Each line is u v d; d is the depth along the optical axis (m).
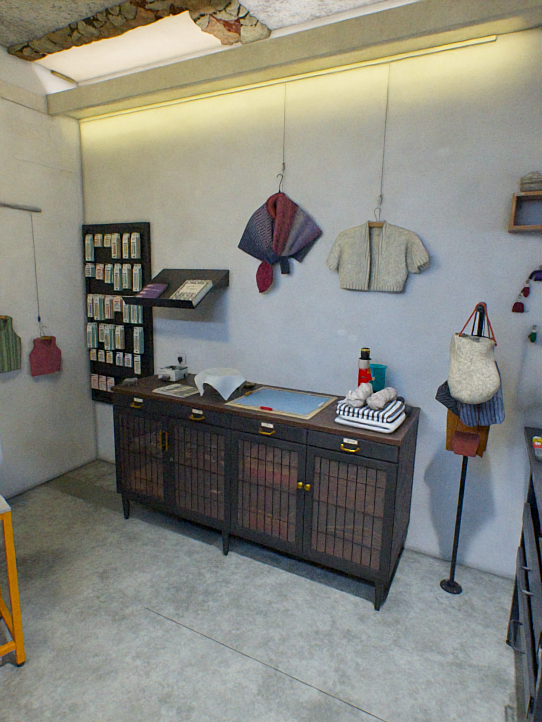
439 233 2.604
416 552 2.969
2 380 3.407
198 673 2.033
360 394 2.361
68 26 2.866
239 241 3.231
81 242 3.915
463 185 2.507
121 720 1.812
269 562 2.832
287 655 2.140
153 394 2.927
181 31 2.887
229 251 3.284
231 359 3.428
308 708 1.880
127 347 3.881
